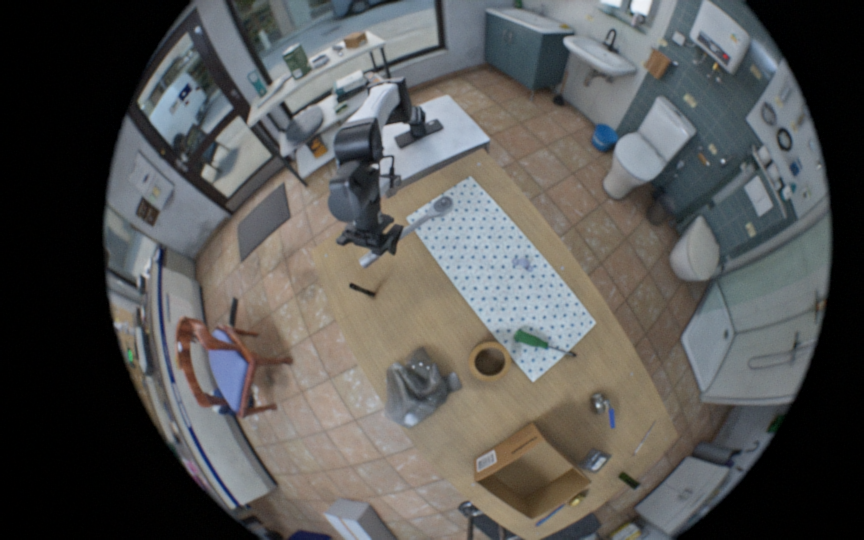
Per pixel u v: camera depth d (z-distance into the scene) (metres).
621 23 0.988
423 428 0.503
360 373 1.277
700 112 0.914
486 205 0.734
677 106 1.084
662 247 1.546
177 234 1.123
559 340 0.586
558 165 1.816
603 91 1.666
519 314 0.617
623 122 1.691
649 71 1.060
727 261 1.161
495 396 0.540
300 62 0.968
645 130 1.386
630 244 1.564
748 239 0.794
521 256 0.675
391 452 1.063
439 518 0.802
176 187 0.884
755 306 0.835
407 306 0.632
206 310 1.336
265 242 1.616
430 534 0.697
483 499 0.394
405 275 0.664
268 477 0.664
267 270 1.523
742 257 0.974
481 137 0.882
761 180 0.548
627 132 1.716
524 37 1.527
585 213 1.658
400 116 0.535
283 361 1.173
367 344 0.591
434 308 0.630
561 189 1.733
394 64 1.869
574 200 1.698
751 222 0.734
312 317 1.402
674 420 0.976
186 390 0.498
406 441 1.106
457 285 0.648
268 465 0.791
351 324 0.611
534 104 2.106
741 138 0.660
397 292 0.646
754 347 0.690
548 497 0.338
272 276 1.505
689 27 0.514
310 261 1.553
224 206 1.586
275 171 1.867
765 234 0.674
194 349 0.894
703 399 0.945
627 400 0.499
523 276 0.654
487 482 0.369
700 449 0.656
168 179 0.743
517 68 1.895
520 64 1.823
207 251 1.590
